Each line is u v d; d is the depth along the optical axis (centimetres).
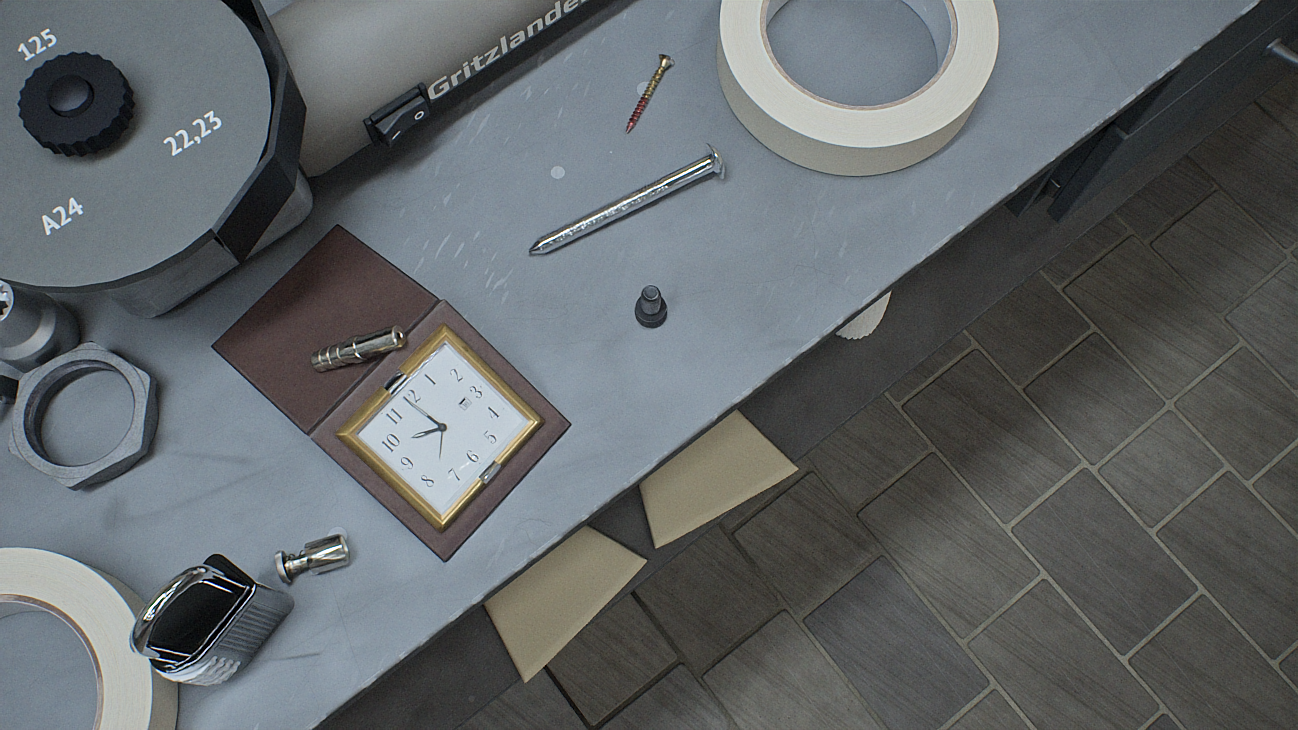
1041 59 51.0
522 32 48.1
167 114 40.9
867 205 48.9
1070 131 49.9
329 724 107.6
